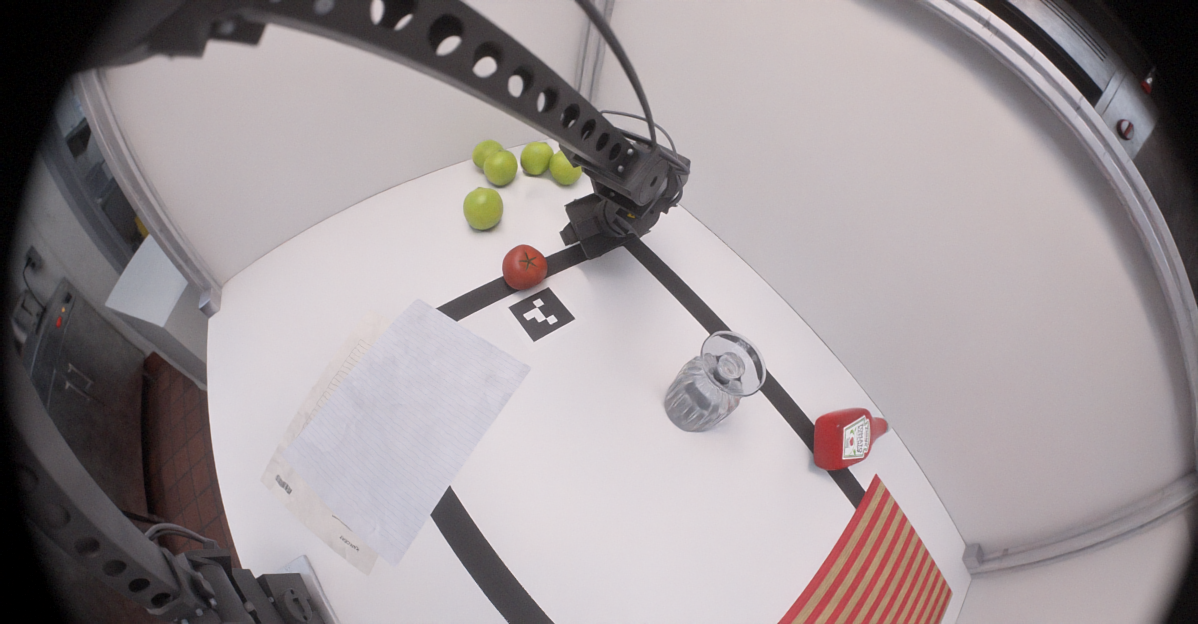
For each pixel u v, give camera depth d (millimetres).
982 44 112
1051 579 157
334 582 247
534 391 414
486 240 523
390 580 270
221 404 291
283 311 388
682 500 379
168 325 340
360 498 304
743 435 434
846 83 294
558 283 503
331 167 429
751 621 312
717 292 555
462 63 101
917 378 417
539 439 386
